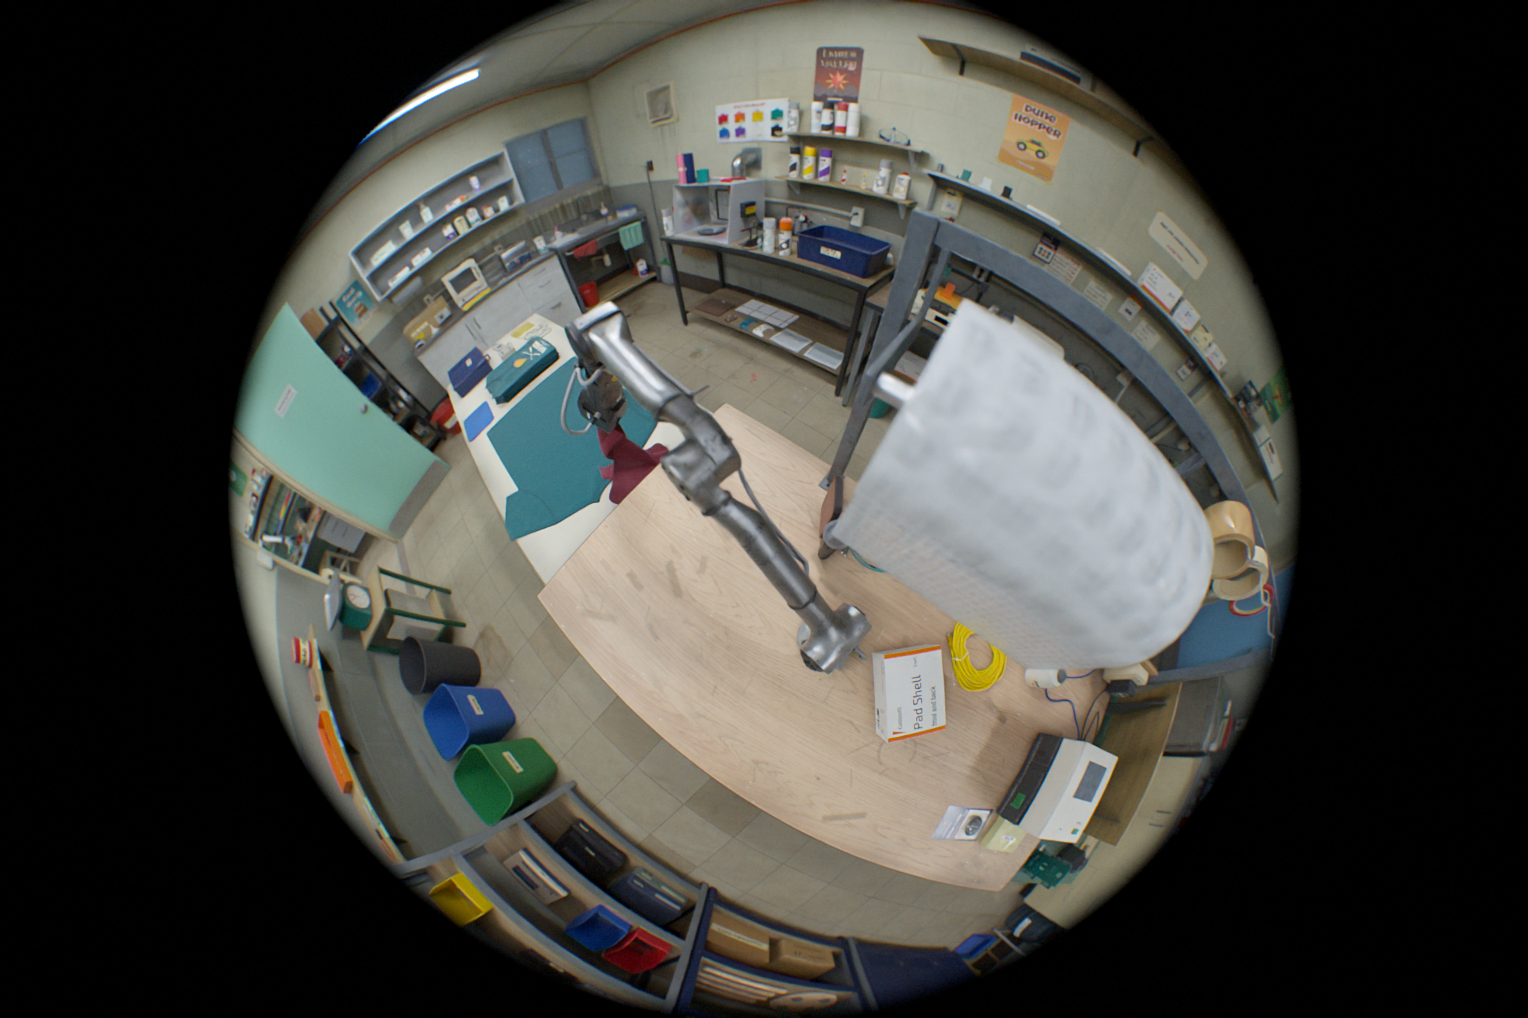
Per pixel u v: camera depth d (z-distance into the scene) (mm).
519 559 1466
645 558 611
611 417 505
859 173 1082
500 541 1513
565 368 1021
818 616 397
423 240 928
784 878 718
